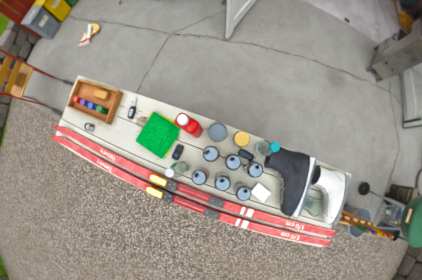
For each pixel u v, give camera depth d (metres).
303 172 0.661
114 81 1.542
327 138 1.490
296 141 1.490
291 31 1.578
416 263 1.121
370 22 1.614
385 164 1.465
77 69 1.562
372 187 1.448
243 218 0.720
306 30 1.581
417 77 1.244
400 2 1.666
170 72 1.542
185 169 0.646
